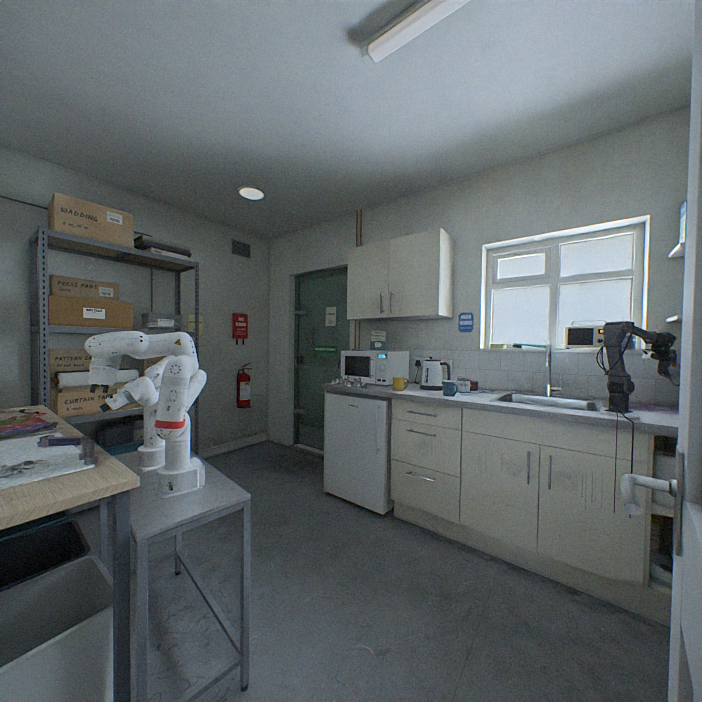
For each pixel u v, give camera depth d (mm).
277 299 3707
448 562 1700
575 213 1921
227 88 1548
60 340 2279
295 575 1589
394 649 1208
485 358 2249
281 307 3663
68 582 970
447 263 2265
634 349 1766
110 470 853
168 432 962
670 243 1667
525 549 1658
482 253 2263
